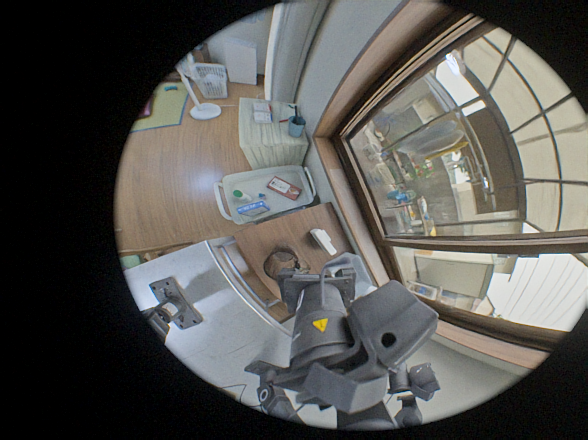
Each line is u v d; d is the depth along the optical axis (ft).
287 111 1.079
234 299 0.502
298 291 0.351
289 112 1.101
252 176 1.234
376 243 1.498
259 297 1.837
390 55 0.304
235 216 0.986
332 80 0.587
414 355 0.844
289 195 1.597
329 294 0.332
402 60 0.327
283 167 1.473
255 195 1.287
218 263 0.522
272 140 0.966
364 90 0.632
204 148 1.432
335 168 1.298
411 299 0.219
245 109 0.681
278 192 1.491
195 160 1.292
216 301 0.385
